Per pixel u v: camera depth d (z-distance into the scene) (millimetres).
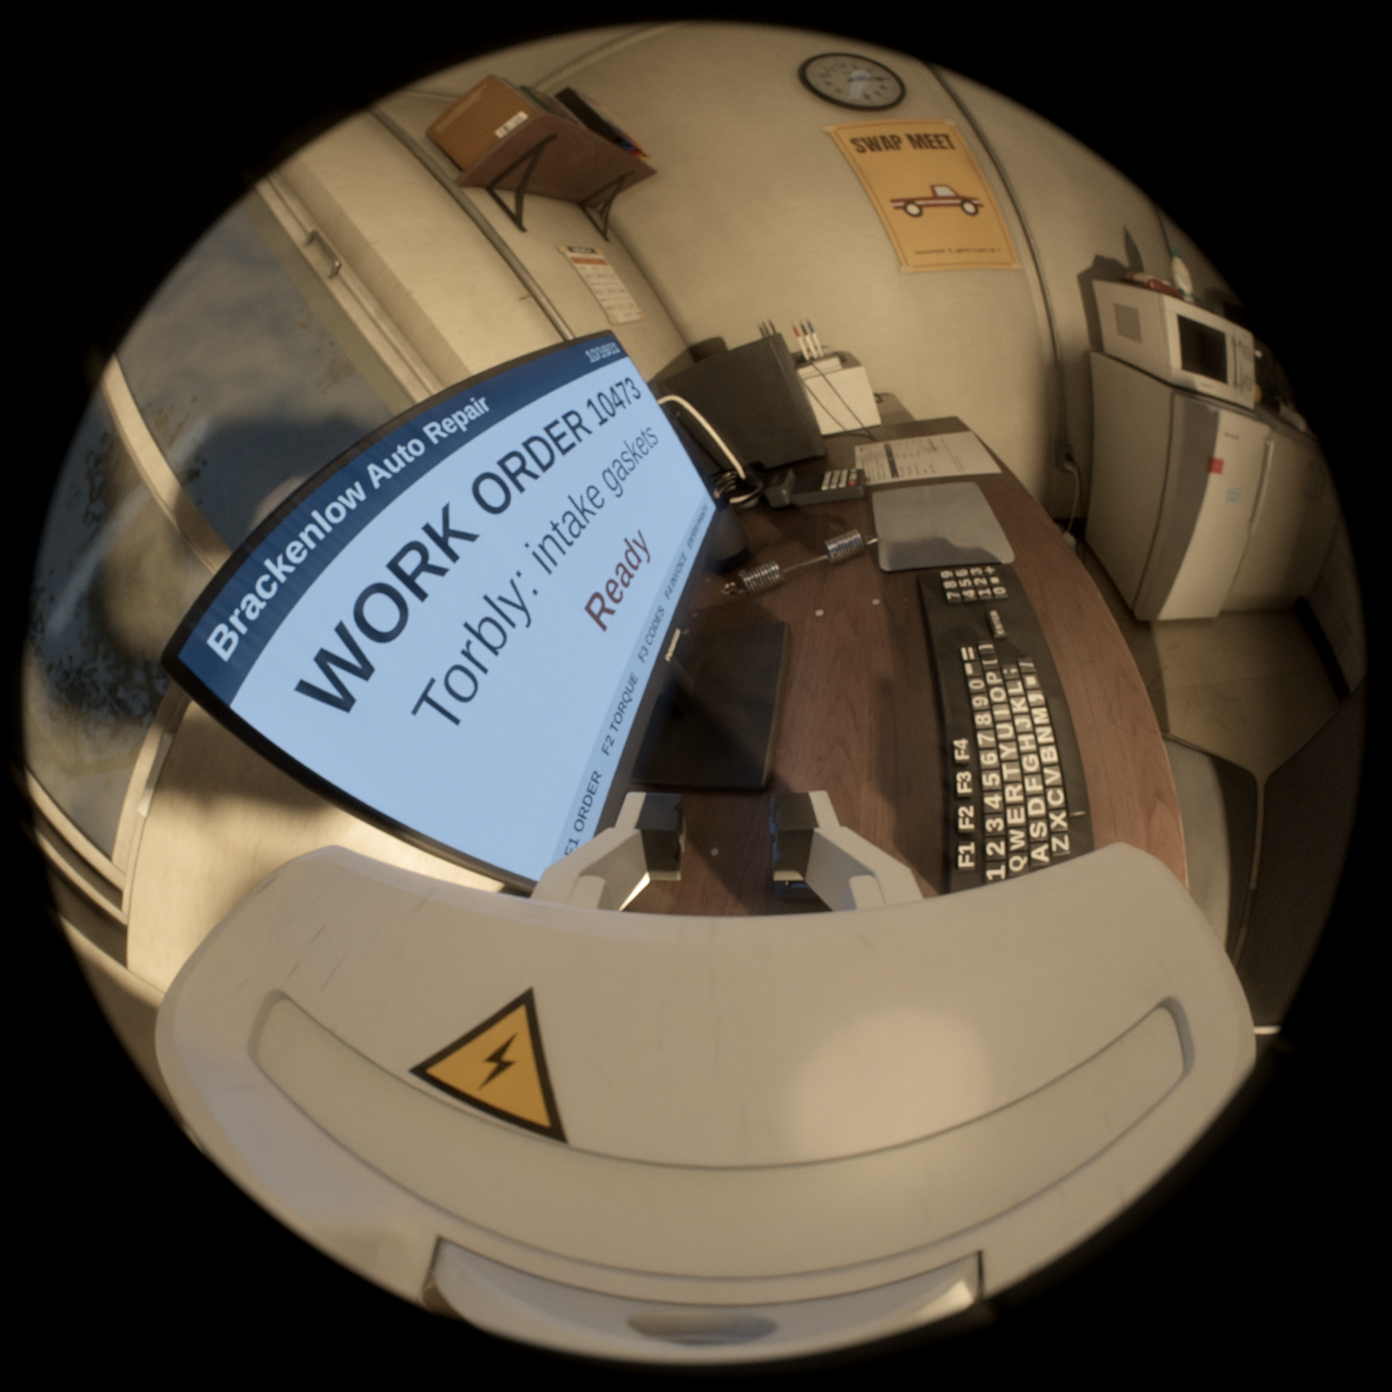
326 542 119
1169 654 617
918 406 948
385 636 151
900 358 829
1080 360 496
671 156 337
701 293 803
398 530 154
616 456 319
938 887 239
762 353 572
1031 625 300
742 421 715
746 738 394
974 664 309
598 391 295
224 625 76
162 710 116
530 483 234
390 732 151
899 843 276
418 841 157
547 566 249
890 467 603
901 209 366
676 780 403
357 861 56
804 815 87
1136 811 167
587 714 276
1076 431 714
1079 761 213
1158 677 625
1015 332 563
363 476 131
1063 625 290
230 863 136
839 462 696
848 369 665
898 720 340
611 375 312
